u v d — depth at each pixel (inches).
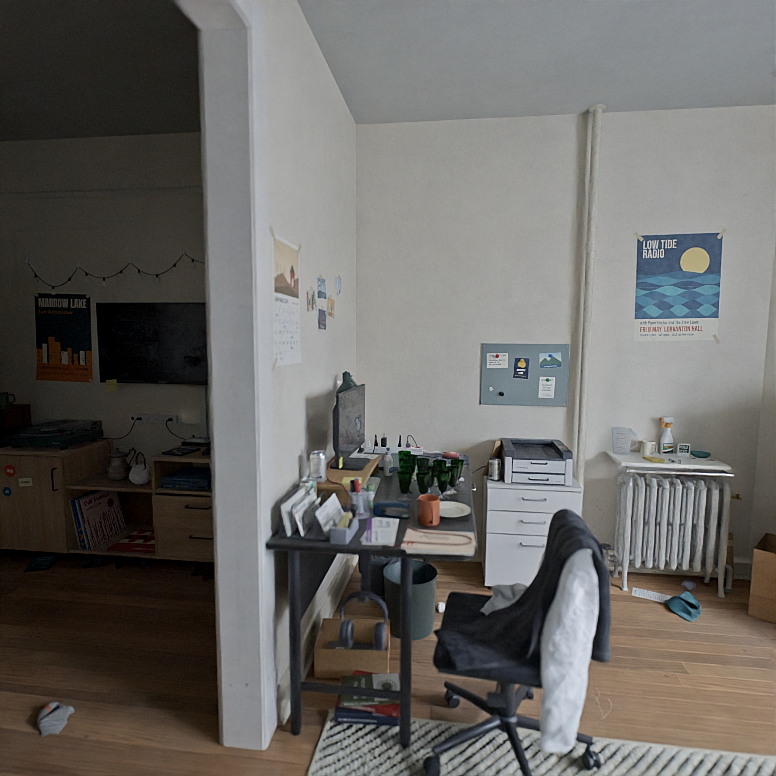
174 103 109.73
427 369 123.68
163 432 134.63
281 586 74.29
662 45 86.61
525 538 108.16
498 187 117.20
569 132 114.01
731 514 117.83
